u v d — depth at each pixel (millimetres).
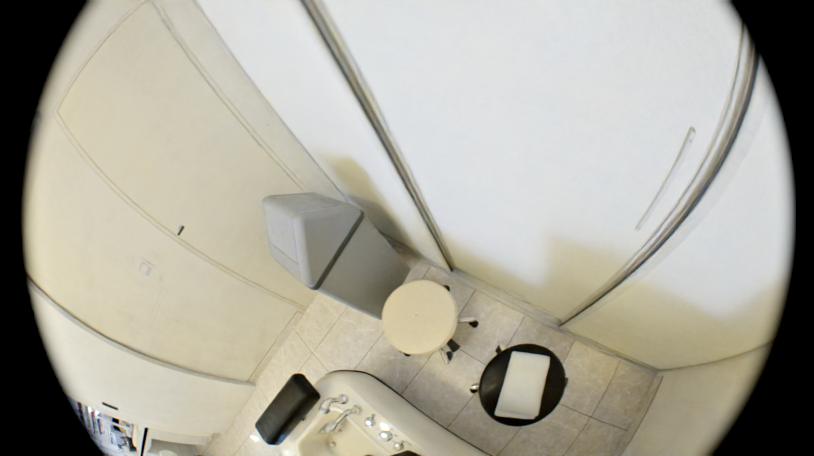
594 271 518
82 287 292
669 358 432
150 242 639
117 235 486
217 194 871
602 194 338
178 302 794
